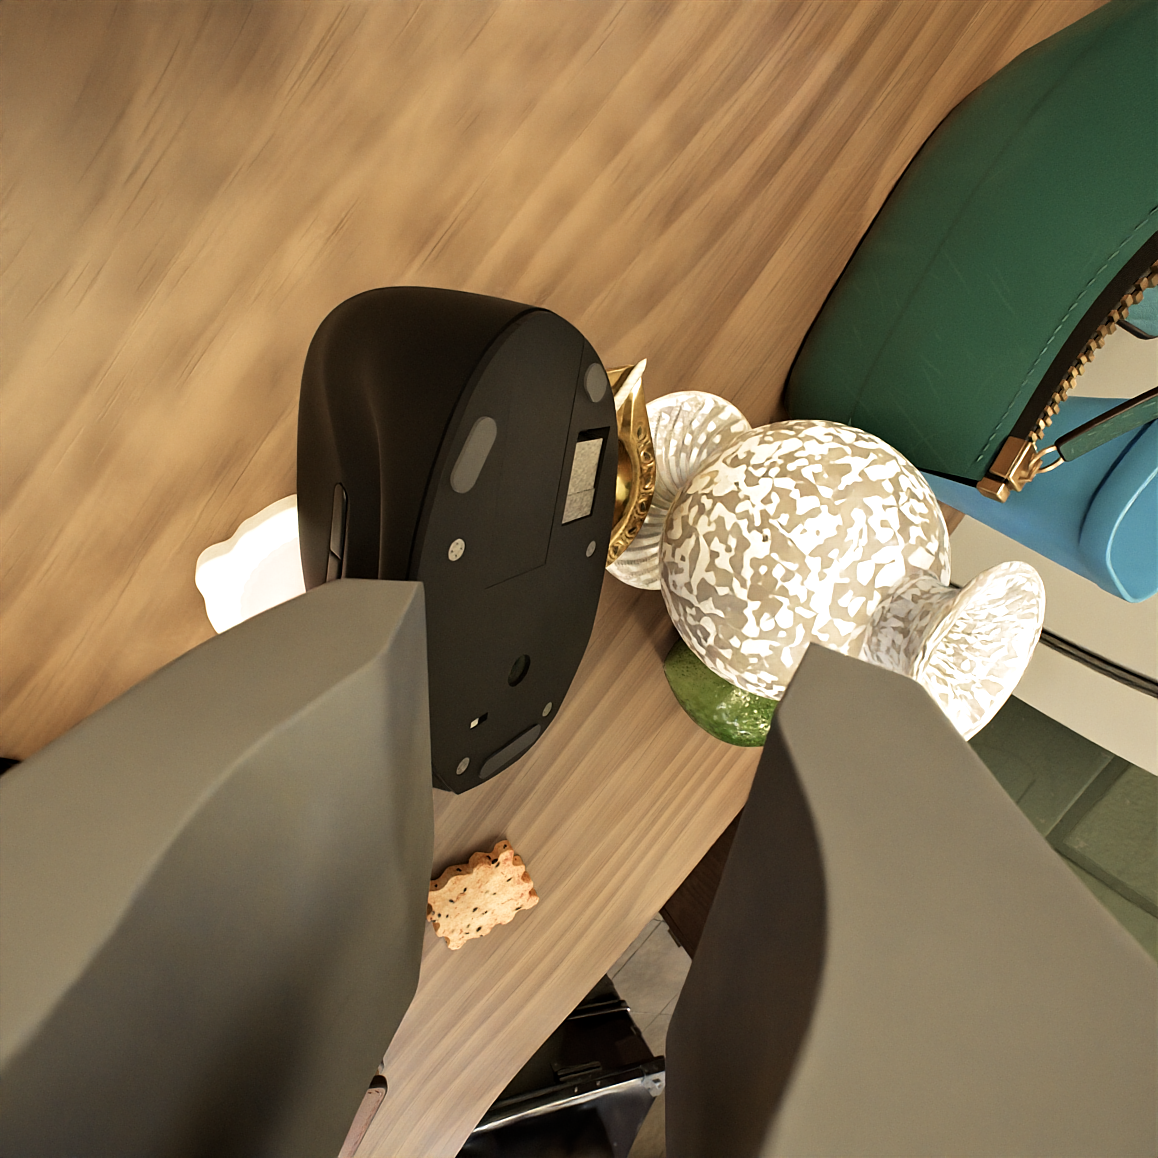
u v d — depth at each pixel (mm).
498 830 272
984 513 261
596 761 282
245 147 151
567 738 269
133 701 59
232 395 171
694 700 246
